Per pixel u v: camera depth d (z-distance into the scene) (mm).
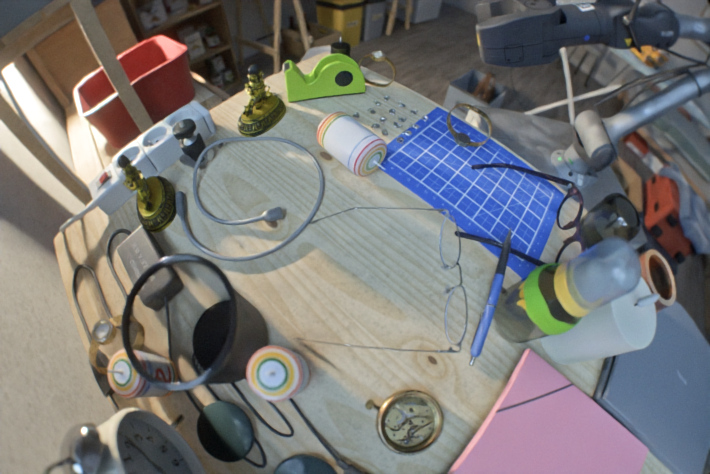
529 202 311
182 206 288
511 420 176
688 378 164
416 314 247
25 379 115
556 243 286
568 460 150
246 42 1572
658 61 493
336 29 1745
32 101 409
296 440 193
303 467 174
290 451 188
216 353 219
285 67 346
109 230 281
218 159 334
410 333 239
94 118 407
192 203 301
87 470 74
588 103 1881
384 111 384
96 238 275
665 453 127
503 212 302
